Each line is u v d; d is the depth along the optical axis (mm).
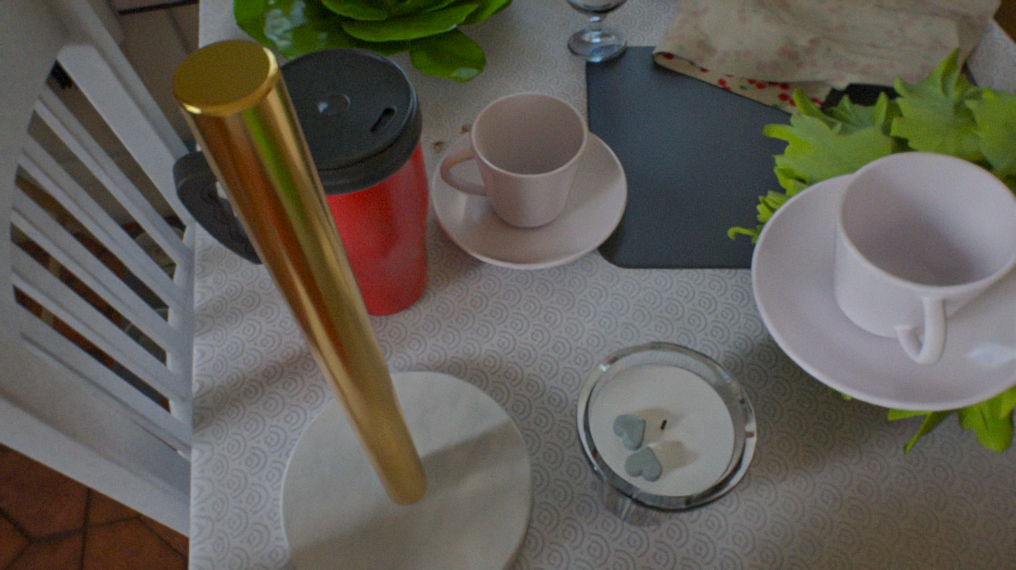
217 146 173
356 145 376
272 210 194
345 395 295
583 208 553
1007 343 372
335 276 230
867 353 389
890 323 370
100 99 603
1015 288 386
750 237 539
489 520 422
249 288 534
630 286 525
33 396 376
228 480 457
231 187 187
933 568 418
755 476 449
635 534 433
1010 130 467
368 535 420
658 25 674
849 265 354
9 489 1252
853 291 368
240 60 172
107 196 1474
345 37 634
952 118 483
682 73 634
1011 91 615
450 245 550
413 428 454
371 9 623
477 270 537
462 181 527
